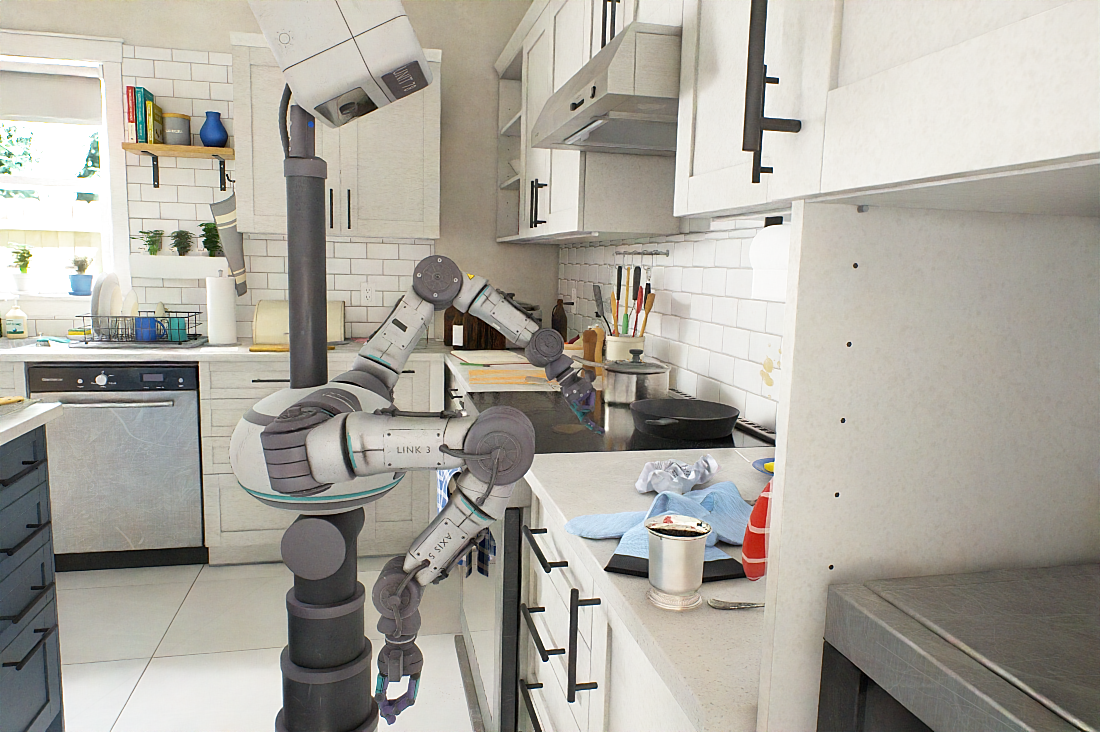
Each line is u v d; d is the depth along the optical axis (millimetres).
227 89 3448
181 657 2478
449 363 2979
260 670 2412
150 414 3010
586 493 1291
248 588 3003
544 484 1338
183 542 3105
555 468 1444
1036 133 365
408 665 950
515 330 1336
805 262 607
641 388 2090
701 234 2190
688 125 1469
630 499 1265
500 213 3782
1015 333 661
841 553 653
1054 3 364
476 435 886
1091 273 670
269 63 3179
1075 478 697
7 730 1721
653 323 2571
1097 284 673
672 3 1545
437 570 930
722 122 1343
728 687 705
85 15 3293
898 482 655
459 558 934
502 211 3783
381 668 955
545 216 2709
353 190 3321
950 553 678
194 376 3023
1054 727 428
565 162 2453
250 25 3439
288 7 946
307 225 1045
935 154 431
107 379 2945
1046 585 619
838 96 521
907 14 465
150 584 3016
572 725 1242
